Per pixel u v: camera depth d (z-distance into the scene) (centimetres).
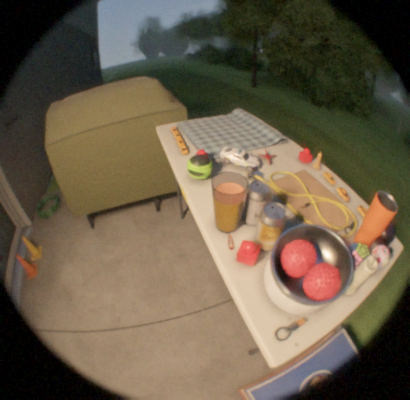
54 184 213.5
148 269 124.4
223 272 46.5
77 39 345.4
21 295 88.6
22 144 149.3
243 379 66.2
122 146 118.9
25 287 95.7
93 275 117.3
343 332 65.9
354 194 64.3
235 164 77.8
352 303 33.7
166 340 87.1
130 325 92.6
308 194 63.1
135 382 62.5
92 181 122.1
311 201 62.3
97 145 112.0
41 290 98.6
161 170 137.2
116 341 82.7
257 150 89.0
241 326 93.3
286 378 54.0
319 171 76.1
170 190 148.0
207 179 73.7
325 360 56.1
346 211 57.5
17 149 138.0
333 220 55.1
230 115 121.2
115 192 133.3
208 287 114.5
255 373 68.5
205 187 70.3
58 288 103.9
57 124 98.9
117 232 148.3
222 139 96.3
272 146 91.9
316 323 32.5
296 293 38.6
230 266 47.2
